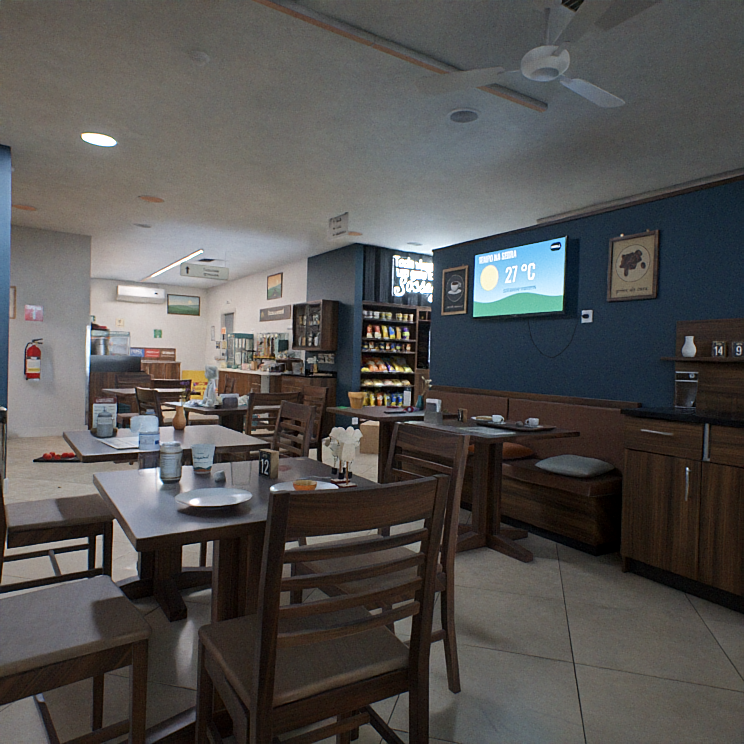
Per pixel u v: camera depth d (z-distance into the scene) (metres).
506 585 2.957
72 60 3.147
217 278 8.633
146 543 1.249
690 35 2.744
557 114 3.614
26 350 7.484
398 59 3.009
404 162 4.549
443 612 1.964
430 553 1.280
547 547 3.589
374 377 8.481
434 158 4.441
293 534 1.090
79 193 5.765
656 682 2.108
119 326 12.597
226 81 3.310
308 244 7.941
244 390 9.707
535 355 4.368
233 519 1.399
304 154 4.439
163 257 9.409
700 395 3.310
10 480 5.026
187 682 2.013
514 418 4.391
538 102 3.425
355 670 1.274
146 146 4.389
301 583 1.125
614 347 3.801
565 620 2.580
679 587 2.975
